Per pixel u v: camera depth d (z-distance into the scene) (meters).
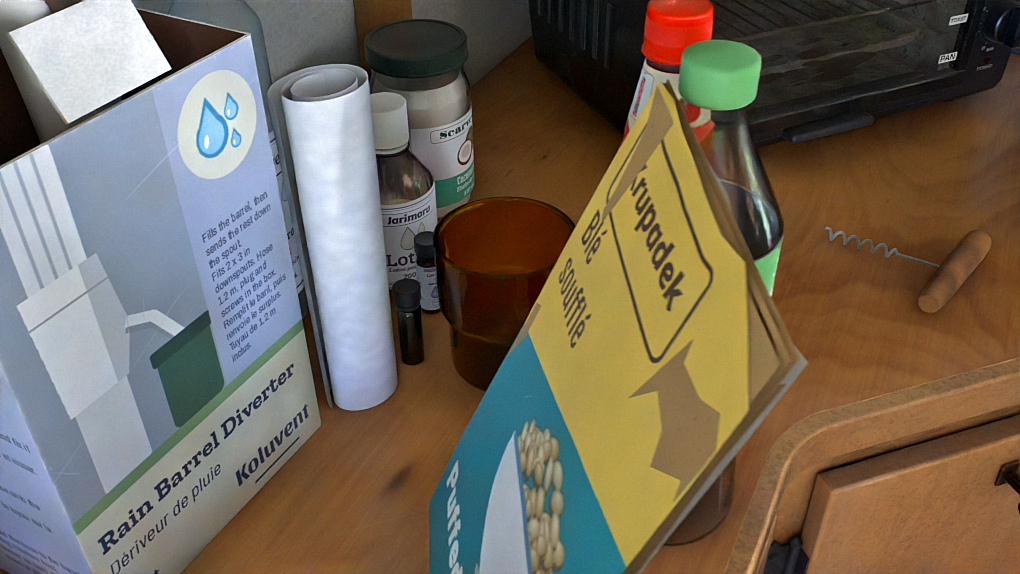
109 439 0.396
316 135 0.445
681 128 0.334
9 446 0.374
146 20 0.428
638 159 0.359
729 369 0.257
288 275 0.474
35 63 0.327
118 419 0.397
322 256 0.487
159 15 0.422
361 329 0.519
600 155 0.785
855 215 0.710
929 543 0.658
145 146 0.369
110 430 0.395
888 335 0.600
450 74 0.687
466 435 0.462
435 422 0.544
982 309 0.620
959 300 0.628
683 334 0.287
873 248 0.667
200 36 0.417
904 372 0.573
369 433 0.538
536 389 0.389
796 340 0.598
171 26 0.422
